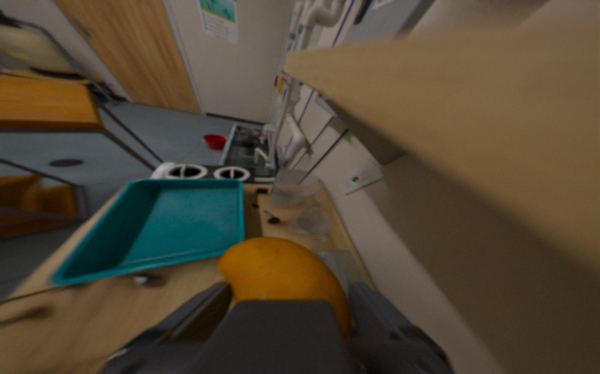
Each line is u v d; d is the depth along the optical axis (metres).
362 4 0.243
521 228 0.138
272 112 2.282
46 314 0.193
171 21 1.410
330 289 0.084
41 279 0.215
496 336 0.148
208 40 1.578
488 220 0.158
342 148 0.425
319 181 0.514
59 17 1.308
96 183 1.051
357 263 0.310
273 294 0.075
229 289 0.087
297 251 0.102
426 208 0.214
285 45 1.543
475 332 0.161
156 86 1.958
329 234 0.419
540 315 0.127
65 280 0.191
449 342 0.180
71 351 0.178
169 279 0.253
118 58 1.635
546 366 0.123
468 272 0.169
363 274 0.294
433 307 0.198
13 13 1.264
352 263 0.322
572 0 0.123
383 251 0.275
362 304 0.072
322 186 0.495
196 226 0.333
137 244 0.277
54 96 0.460
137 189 0.334
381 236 0.282
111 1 1.265
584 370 0.109
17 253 0.687
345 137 0.415
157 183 0.362
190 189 0.406
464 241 0.174
